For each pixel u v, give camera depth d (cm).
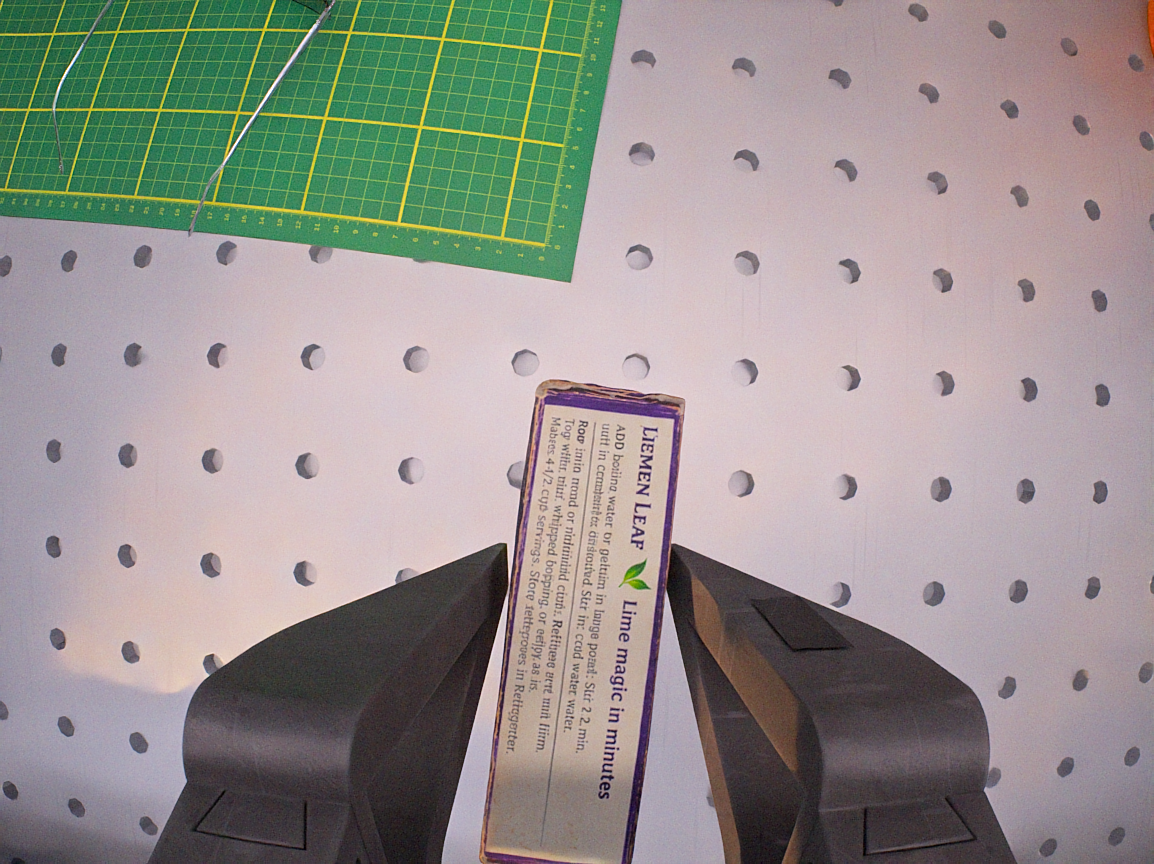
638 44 33.8
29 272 34.0
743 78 35.0
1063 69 33.6
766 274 33.6
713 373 33.6
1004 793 33.1
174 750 33.5
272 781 6.7
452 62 33.6
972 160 33.6
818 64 33.7
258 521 33.6
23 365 33.9
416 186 33.5
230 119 33.7
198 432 33.7
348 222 33.5
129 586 33.6
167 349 33.8
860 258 33.6
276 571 33.6
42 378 33.9
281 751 6.7
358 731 6.9
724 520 33.4
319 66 33.7
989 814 6.3
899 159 33.6
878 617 33.3
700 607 11.6
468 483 33.6
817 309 33.6
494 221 33.4
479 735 33.4
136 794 33.5
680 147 33.7
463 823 33.3
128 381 33.8
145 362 33.8
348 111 33.6
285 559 33.6
